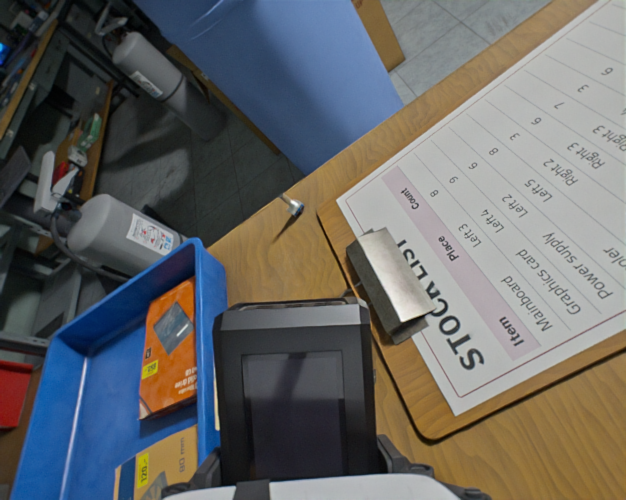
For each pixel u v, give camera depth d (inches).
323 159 47.49
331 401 6.15
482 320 9.22
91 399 17.16
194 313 14.52
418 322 10.07
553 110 10.55
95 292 86.44
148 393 14.04
